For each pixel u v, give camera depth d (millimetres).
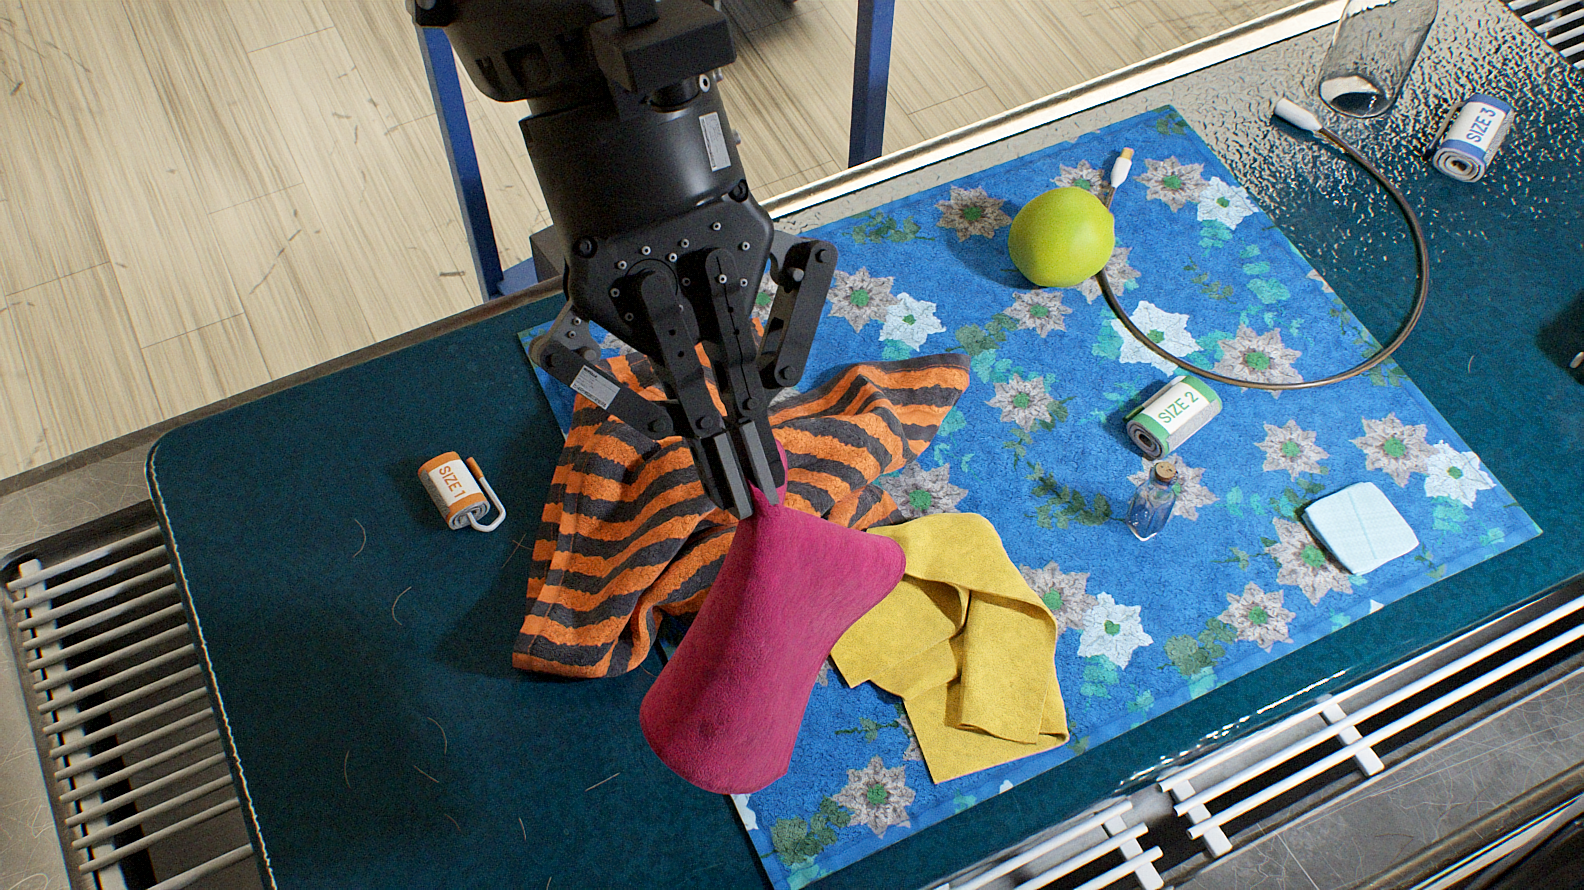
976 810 865
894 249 1090
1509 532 965
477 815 862
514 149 2444
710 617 640
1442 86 1192
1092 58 2571
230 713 895
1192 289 1072
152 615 964
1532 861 1299
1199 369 1028
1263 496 978
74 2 2625
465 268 2307
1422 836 890
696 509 888
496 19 519
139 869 984
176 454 994
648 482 926
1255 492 979
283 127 2467
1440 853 881
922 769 874
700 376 588
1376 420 1011
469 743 885
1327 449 998
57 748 915
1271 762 916
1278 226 1110
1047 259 1027
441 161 2428
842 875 844
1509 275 1086
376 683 906
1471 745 921
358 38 2583
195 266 2305
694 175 550
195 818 892
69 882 872
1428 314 1066
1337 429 1007
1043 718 885
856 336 1046
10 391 2175
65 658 951
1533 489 987
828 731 887
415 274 2300
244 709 896
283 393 1022
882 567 707
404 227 2351
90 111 2482
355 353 1073
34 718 938
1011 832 860
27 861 875
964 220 1106
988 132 1201
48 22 2597
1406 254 1097
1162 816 1041
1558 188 1133
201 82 2521
